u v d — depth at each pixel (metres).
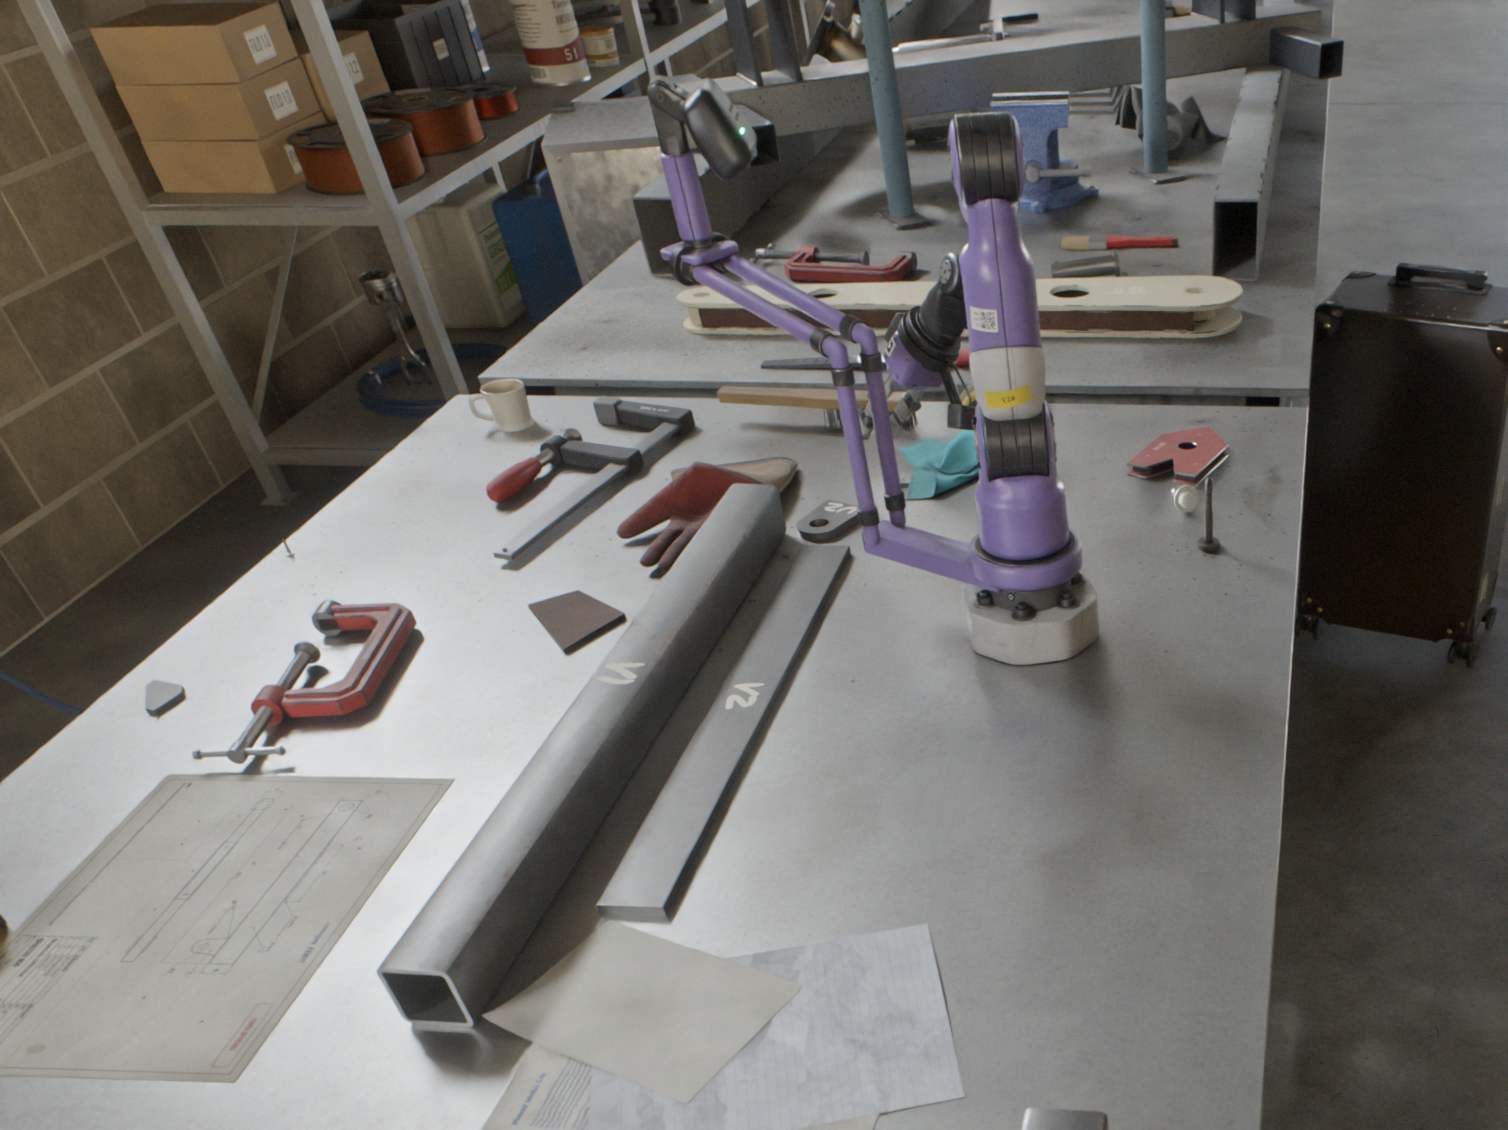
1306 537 3.041
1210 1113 1.019
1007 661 1.467
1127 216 2.594
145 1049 1.087
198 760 1.374
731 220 2.537
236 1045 1.089
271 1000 1.124
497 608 1.580
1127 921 1.172
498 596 1.600
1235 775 1.319
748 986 1.123
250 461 3.811
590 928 1.181
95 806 1.322
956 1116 1.022
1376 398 2.777
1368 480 2.900
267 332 3.866
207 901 1.216
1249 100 2.701
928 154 2.937
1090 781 1.317
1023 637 1.442
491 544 1.693
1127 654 1.480
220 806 1.316
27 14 3.080
